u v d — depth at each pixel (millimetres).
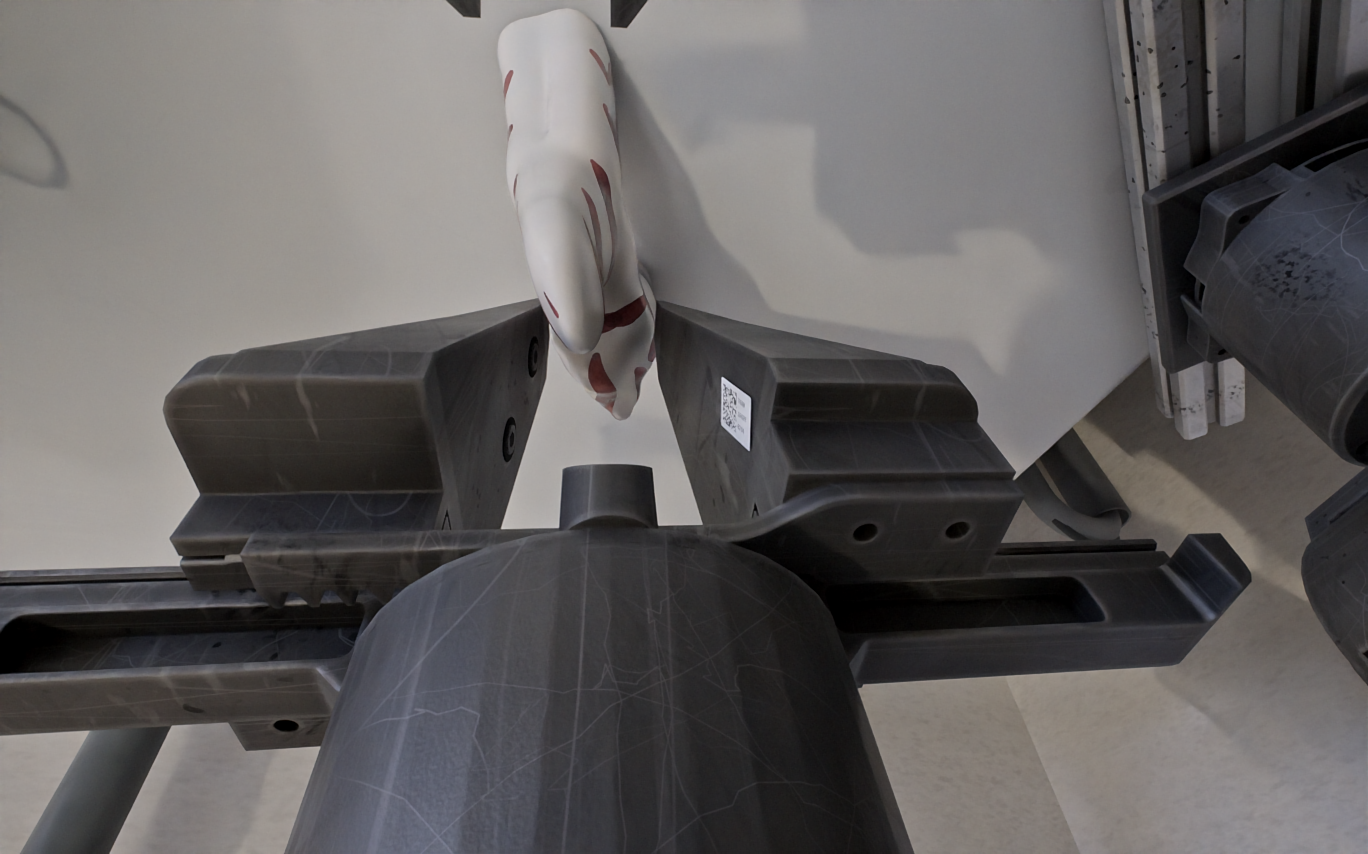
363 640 65
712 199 187
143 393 220
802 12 156
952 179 188
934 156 183
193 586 80
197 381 73
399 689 53
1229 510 522
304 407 76
